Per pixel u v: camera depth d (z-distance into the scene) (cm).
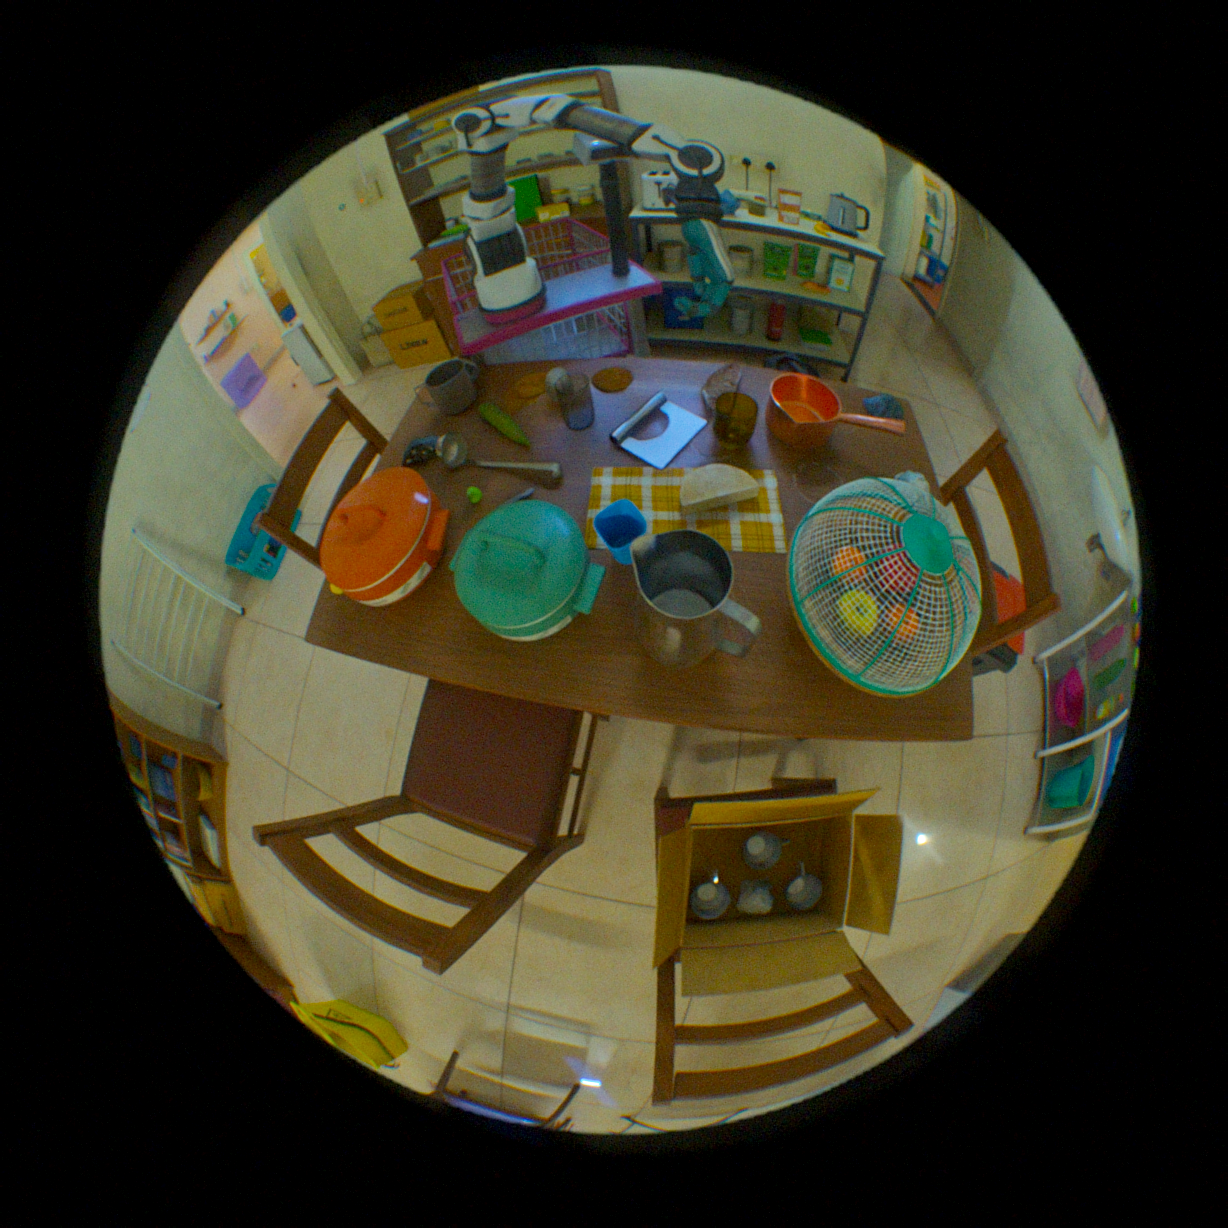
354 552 54.9
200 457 117.5
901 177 116.0
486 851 113.7
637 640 58.2
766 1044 71.5
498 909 47.3
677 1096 19.6
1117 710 43.7
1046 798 77.7
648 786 118.2
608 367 81.4
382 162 86.2
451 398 77.8
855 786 109.4
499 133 29.3
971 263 118.0
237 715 140.4
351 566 54.2
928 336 199.4
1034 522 44.4
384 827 118.1
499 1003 89.0
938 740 46.8
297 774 127.3
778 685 53.5
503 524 54.6
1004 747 101.5
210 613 142.8
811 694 52.4
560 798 78.2
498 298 72.4
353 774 126.6
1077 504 92.2
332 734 133.4
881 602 55.5
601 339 124.9
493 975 94.5
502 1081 65.9
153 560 92.9
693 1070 69.2
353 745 131.1
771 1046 70.4
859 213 107.7
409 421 84.4
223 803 119.4
